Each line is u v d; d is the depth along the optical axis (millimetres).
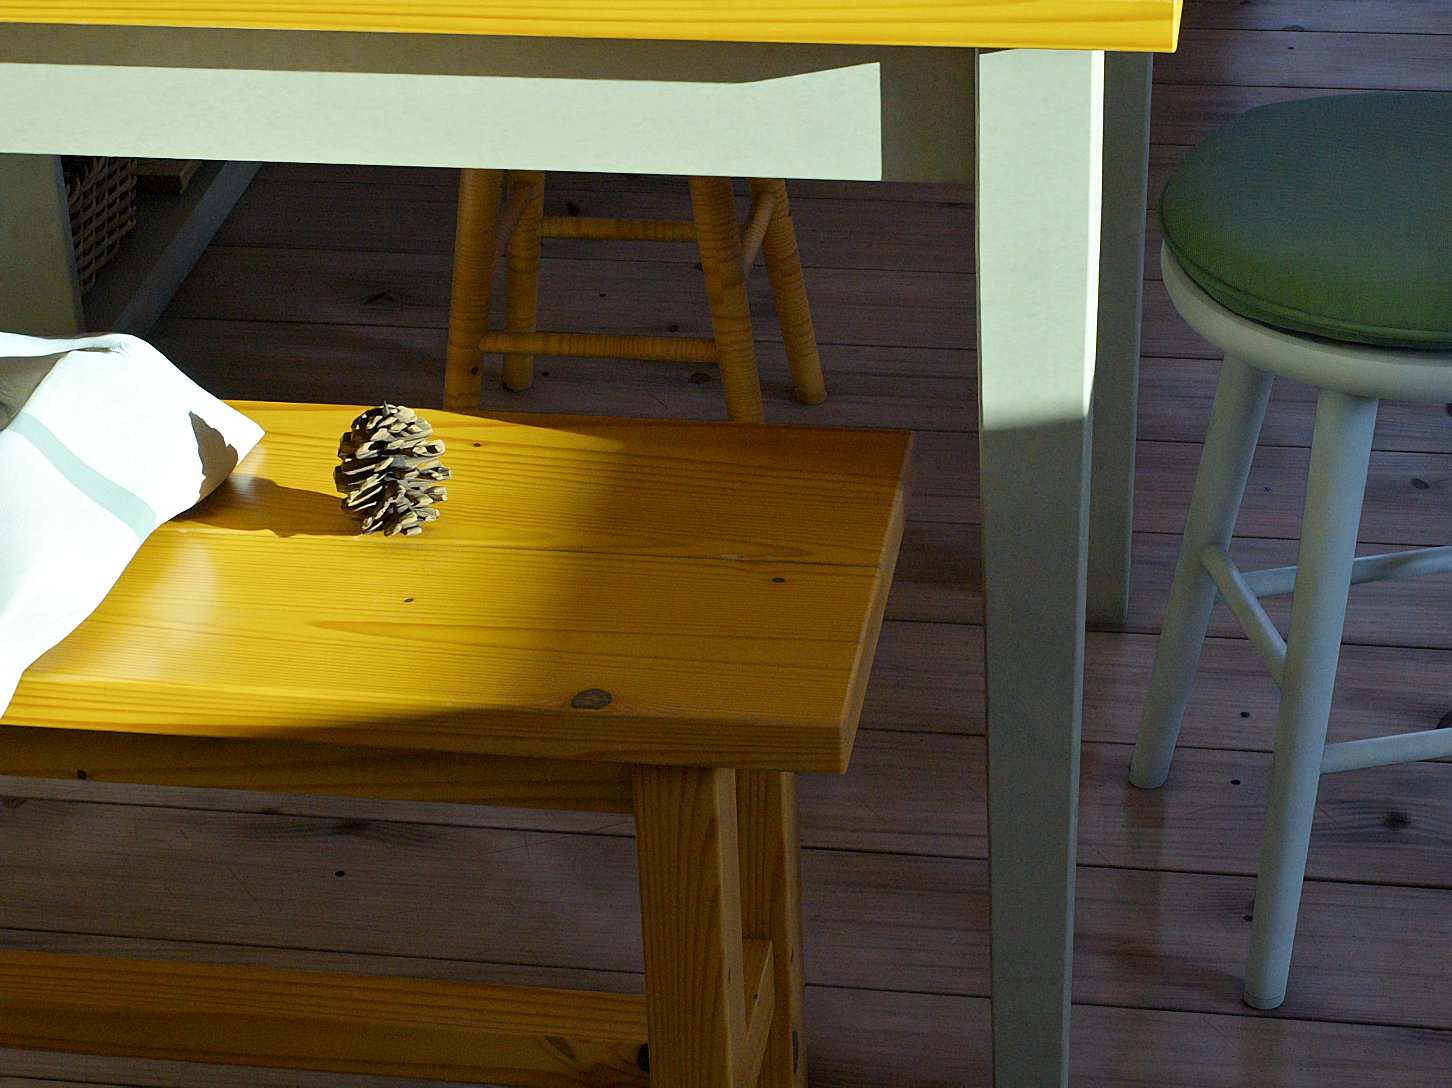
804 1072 2098
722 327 2615
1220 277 2003
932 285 3088
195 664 1721
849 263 3134
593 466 1882
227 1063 1994
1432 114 2145
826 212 3231
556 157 1785
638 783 1720
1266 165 2087
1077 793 1960
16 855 2373
